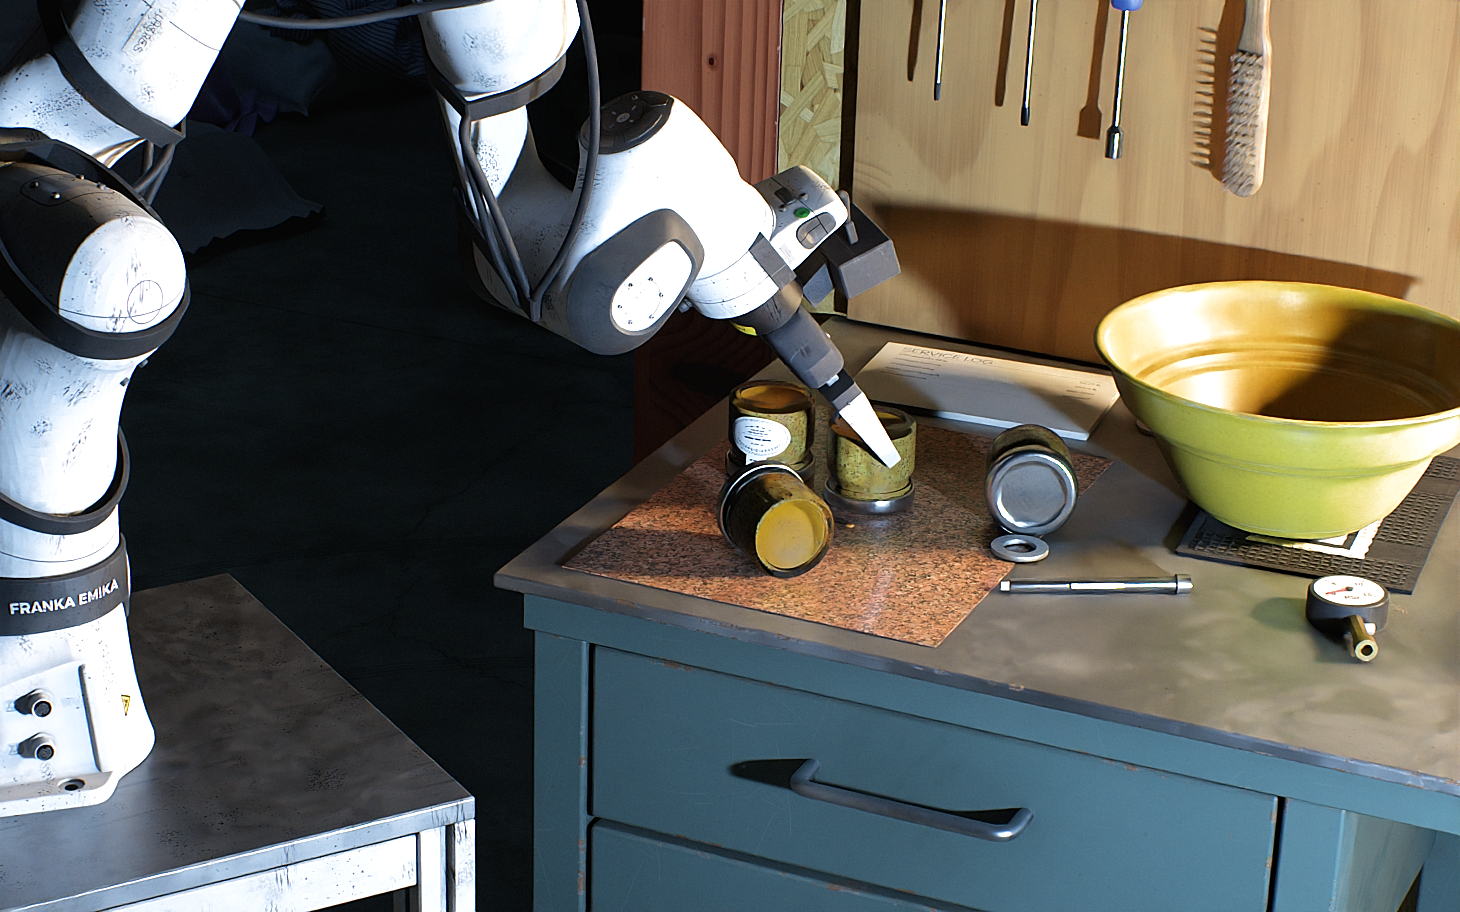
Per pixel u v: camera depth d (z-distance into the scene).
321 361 5.426
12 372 1.964
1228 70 2.755
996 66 2.841
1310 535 2.548
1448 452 2.742
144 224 1.940
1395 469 2.489
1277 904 2.312
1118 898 2.368
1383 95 2.706
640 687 2.478
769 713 2.438
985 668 2.337
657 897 2.538
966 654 2.357
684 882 2.522
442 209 6.181
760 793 2.465
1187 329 2.690
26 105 1.998
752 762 2.459
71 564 2.047
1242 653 2.371
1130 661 2.354
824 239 2.475
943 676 2.333
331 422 5.180
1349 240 2.762
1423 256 2.739
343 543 4.751
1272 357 2.699
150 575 4.629
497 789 4.077
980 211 2.894
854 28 2.908
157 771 2.112
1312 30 2.713
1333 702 2.302
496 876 3.877
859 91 2.903
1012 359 2.915
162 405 5.226
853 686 2.390
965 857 2.410
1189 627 2.410
